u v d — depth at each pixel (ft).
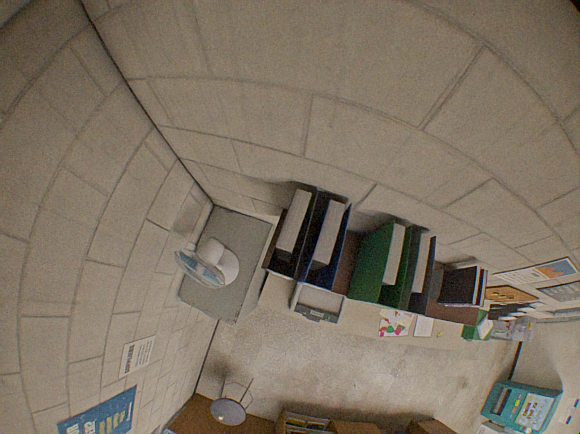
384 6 0.429
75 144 0.991
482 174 0.949
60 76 0.575
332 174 1.738
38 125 0.587
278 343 7.066
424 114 0.837
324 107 1.093
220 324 7.243
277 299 5.119
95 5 0.389
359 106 1.001
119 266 1.911
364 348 6.952
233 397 6.294
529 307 2.630
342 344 7.032
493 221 1.259
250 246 3.797
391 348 6.896
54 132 0.750
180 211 2.953
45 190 0.822
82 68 0.717
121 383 1.955
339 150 1.415
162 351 3.287
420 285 1.736
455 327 4.708
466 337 5.568
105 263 1.675
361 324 4.904
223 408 4.563
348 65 0.775
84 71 0.750
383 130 1.080
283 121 1.329
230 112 1.386
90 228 1.392
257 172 2.181
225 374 6.533
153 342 2.887
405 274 1.734
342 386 6.468
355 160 1.451
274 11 0.594
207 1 0.556
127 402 2.025
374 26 0.535
